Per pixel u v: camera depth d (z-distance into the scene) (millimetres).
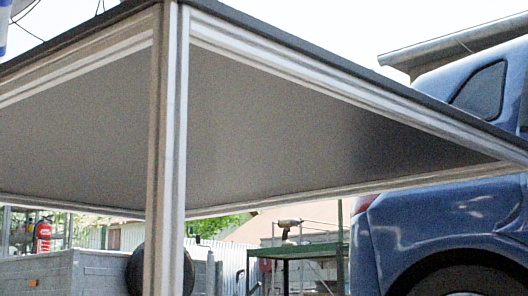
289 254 4796
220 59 1116
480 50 5852
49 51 1079
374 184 2119
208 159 1828
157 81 884
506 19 5257
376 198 2458
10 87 1166
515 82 2296
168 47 879
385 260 2347
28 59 1117
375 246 2396
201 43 959
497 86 2832
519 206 2073
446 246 2187
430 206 2284
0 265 4686
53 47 1067
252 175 2038
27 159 1821
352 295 2460
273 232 8887
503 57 2386
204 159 1828
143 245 4334
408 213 2337
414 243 2278
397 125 1507
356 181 2135
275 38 1032
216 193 2336
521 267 2308
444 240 2198
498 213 2111
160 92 885
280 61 1046
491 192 2147
